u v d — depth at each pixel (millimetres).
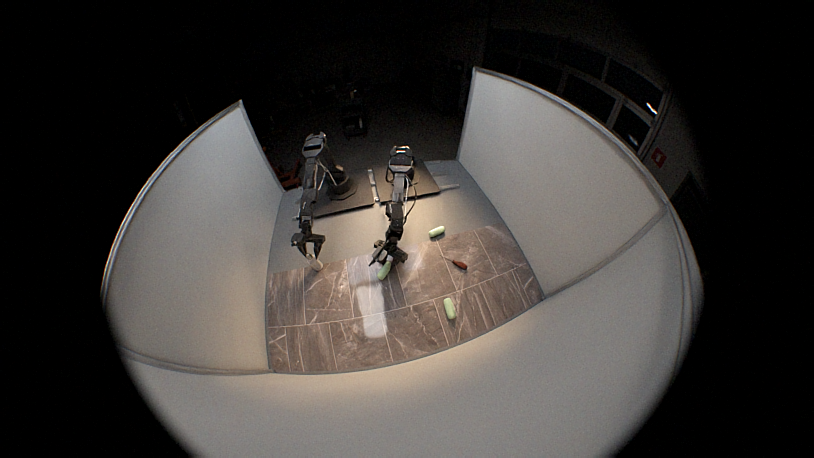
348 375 458
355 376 430
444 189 1082
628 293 92
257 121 3065
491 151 895
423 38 3841
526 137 613
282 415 112
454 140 3279
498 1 902
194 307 241
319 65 5004
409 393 210
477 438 58
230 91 1846
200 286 295
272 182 948
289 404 160
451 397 154
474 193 1080
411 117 4055
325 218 954
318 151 635
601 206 342
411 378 305
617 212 277
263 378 329
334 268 780
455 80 3284
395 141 3178
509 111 645
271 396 180
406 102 5058
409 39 4667
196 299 260
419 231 905
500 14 1136
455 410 116
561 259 566
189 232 284
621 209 259
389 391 239
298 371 493
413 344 596
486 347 364
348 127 3226
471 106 912
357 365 539
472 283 740
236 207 572
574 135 373
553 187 553
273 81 4681
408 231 904
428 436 79
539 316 387
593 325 116
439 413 119
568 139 406
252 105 3684
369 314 665
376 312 671
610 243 317
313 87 5425
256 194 753
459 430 77
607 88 555
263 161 832
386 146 3057
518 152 697
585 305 201
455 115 4259
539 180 622
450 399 148
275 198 976
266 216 842
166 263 169
